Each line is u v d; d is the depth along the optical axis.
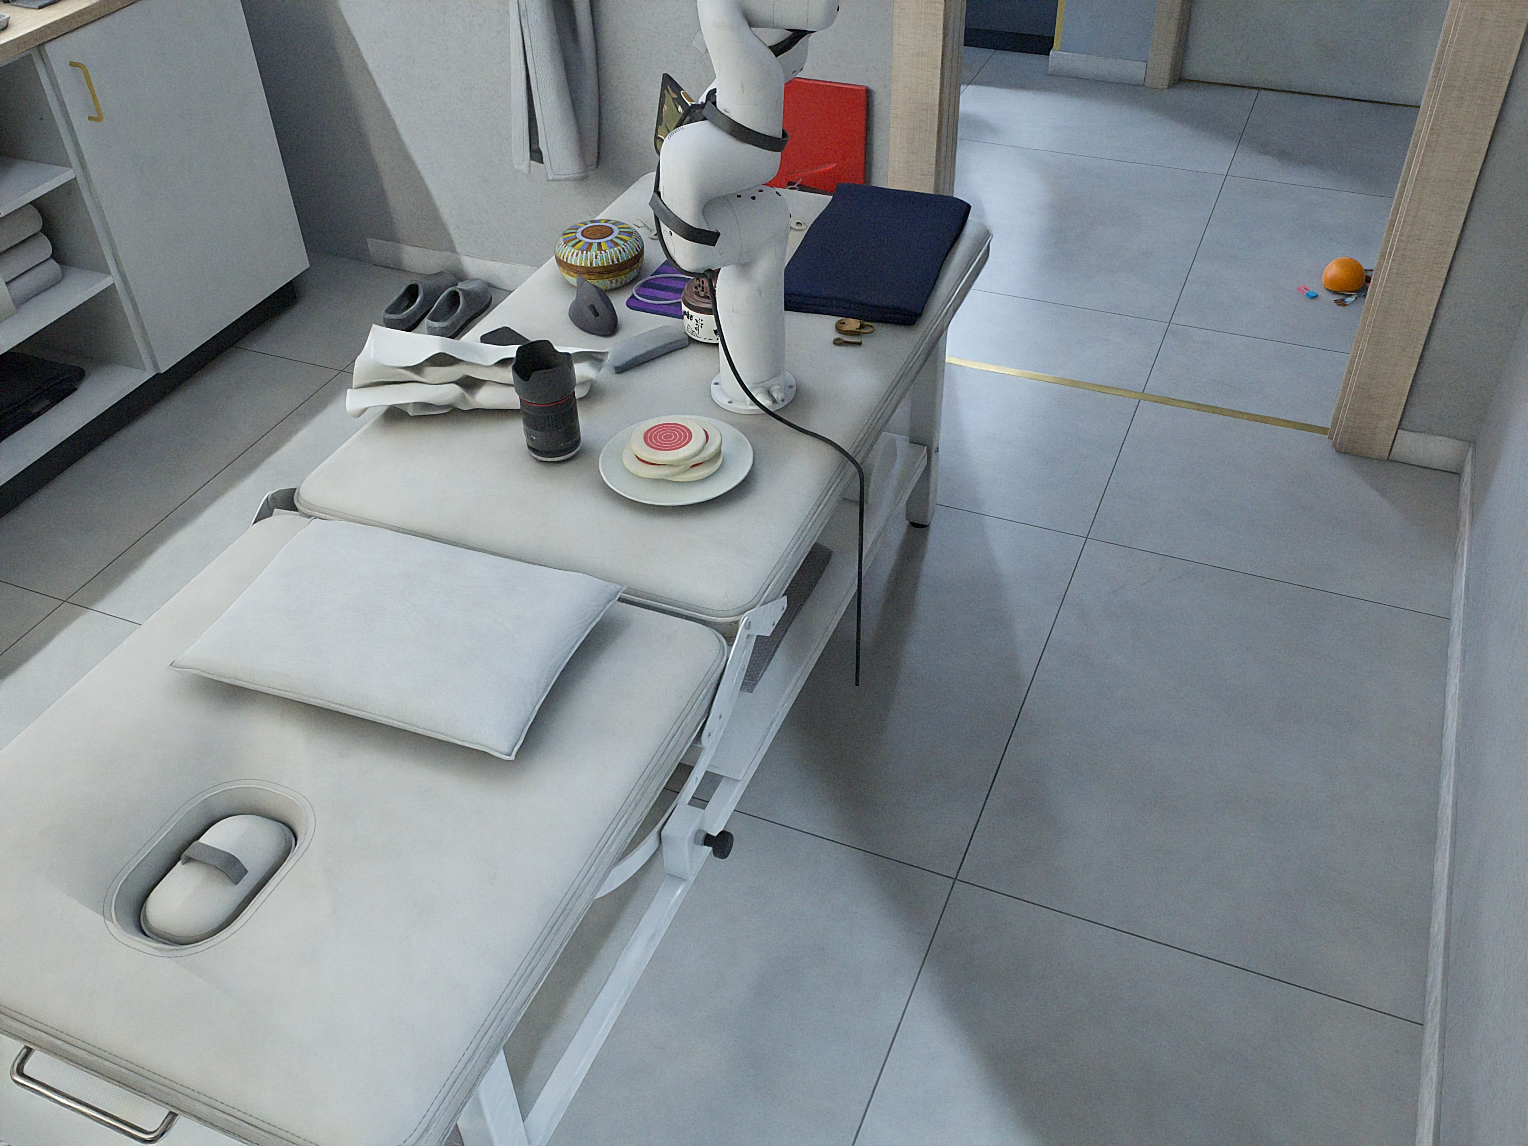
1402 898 2.076
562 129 3.039
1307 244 3.670
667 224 1.788
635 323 2.207
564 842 1.417
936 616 2.590
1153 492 2.862
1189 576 2.655
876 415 2.034
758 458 1.915
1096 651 2.504
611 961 2.033
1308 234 3.713
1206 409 3.087
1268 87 4.471
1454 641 2.433
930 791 2.264
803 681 2.220
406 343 1.993
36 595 2.716
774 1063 1.900
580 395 2.022
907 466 2.598
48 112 2.744
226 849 1.422
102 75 2.804
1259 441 2.989
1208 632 2.534
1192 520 2.787
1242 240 3.698
